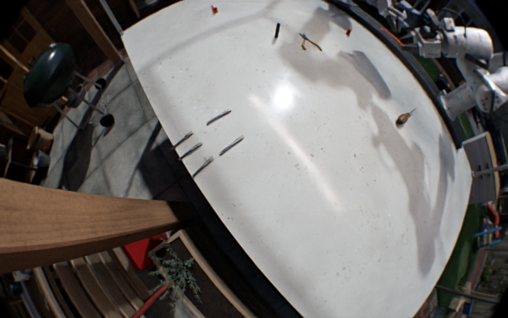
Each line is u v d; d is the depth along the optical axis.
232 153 0.387
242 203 0.366
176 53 0.451
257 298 0.864
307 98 0.425
